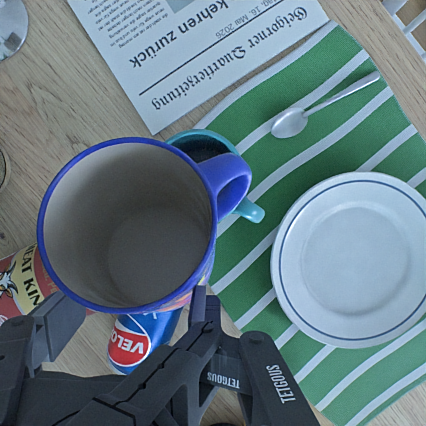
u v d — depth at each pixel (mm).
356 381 370
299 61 337
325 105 331
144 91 344
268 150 349
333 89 340
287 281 344
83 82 350
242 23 334
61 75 350
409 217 335
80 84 351
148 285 219
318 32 334
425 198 347
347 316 351
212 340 109
